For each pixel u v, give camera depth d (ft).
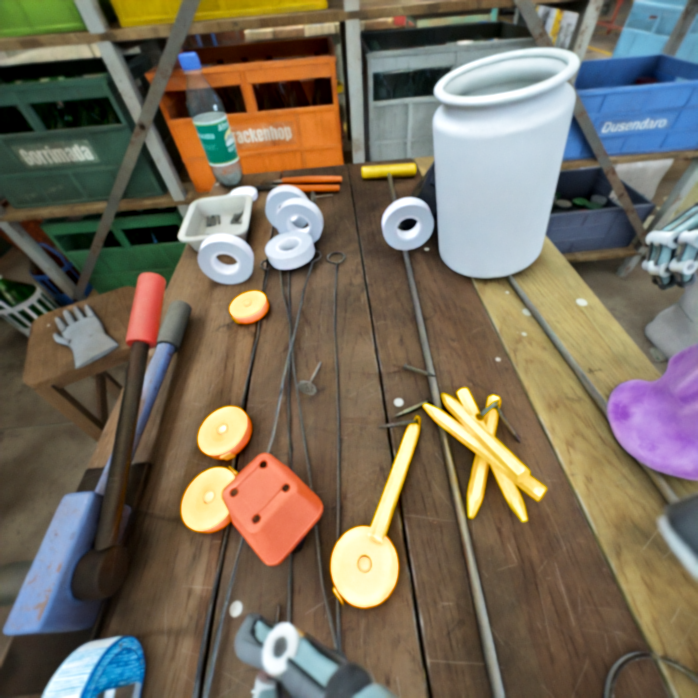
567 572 0.802
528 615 0.755
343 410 1.124
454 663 0.712
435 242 1.728
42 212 3.633
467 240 1.359
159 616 0.793
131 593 0.826
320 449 1.039
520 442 1.011
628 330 4.428
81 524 0.758
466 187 1.191
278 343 1.337
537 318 1.299
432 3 2.626
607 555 0.823
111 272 4.494
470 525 0.879
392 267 1.612
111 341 2.730
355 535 0.833
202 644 0.748
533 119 0.994
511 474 0.794
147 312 1.005
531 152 1.055
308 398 1.162
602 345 1.238
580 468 0.958
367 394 1.159
